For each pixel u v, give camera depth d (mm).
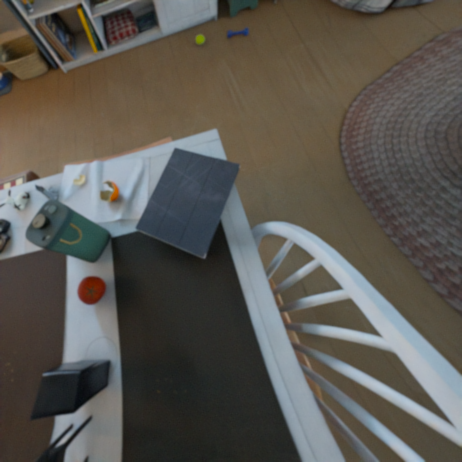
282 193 1397
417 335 389
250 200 1421
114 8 1882
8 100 2269
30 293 686
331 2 1857
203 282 599
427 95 1445
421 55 1539
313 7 1883
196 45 2019
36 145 1972
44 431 566
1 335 659
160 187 684
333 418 616
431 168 1296
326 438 479
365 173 1341
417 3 1669
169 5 1912
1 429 588
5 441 580
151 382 545
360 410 532
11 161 1962
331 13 1821
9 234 781
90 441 542
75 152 1856
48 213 532
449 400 373
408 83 1492
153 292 616
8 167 1943
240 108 1686
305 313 1160
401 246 1189
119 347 584
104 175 790
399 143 1370
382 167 1337
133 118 1864
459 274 1139
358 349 1093
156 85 1945
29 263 723
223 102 1737
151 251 657
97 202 749
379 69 1571
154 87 1941
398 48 1598
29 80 2320
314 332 580
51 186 820
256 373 514
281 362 514
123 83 2035
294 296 1193
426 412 419
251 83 1748
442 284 1133
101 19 2206
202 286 596
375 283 1158
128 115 1886
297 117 1564
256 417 495
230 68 1844
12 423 586
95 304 637
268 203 1392
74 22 2262
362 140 1411
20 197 800
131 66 2094
